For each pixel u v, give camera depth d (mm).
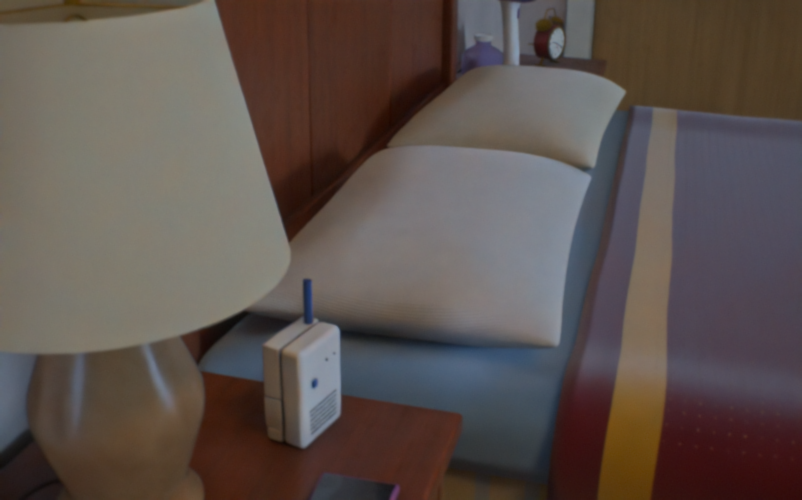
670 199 1631
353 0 1605
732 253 1410
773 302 1253
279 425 914
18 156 578
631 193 1654
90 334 599
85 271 593
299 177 1457
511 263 1110
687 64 3404
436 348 1122
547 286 1100
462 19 2732
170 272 616
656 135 2004
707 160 1850
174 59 612
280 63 1333
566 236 1274
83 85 578
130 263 602
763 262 1379
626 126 2066
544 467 1023
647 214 1558
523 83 1876
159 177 608
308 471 881
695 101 3443
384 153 1487
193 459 895
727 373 1065
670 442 968
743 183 1720
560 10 3439
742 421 966
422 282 1093
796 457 933
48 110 575
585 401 1004
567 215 1328
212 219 638
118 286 601
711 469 951
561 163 1500
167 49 608
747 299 1261
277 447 916
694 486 956
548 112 1731
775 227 1513
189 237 624
